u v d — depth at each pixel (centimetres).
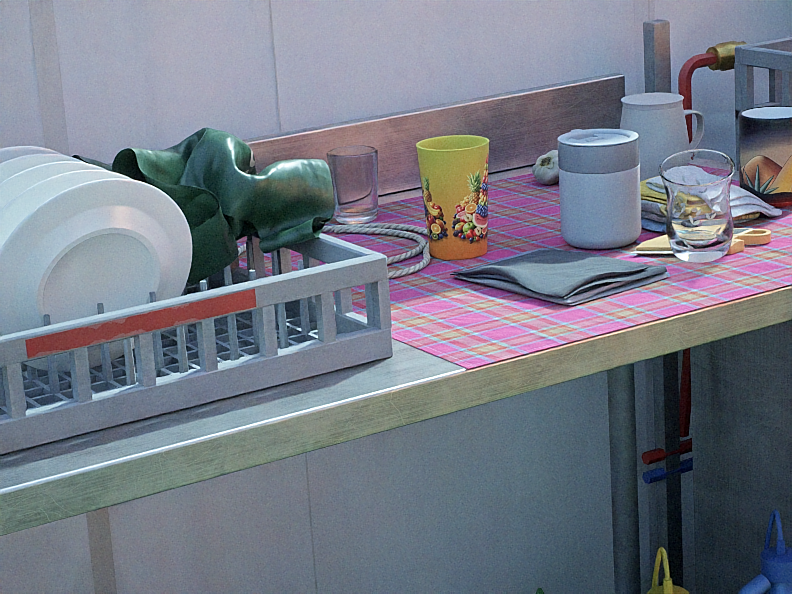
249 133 254.0
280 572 270.1
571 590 298.8
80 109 241.0
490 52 271.5
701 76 292.6
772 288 203.2
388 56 263.2
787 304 204.8
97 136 242.9
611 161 218.0
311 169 197.0
